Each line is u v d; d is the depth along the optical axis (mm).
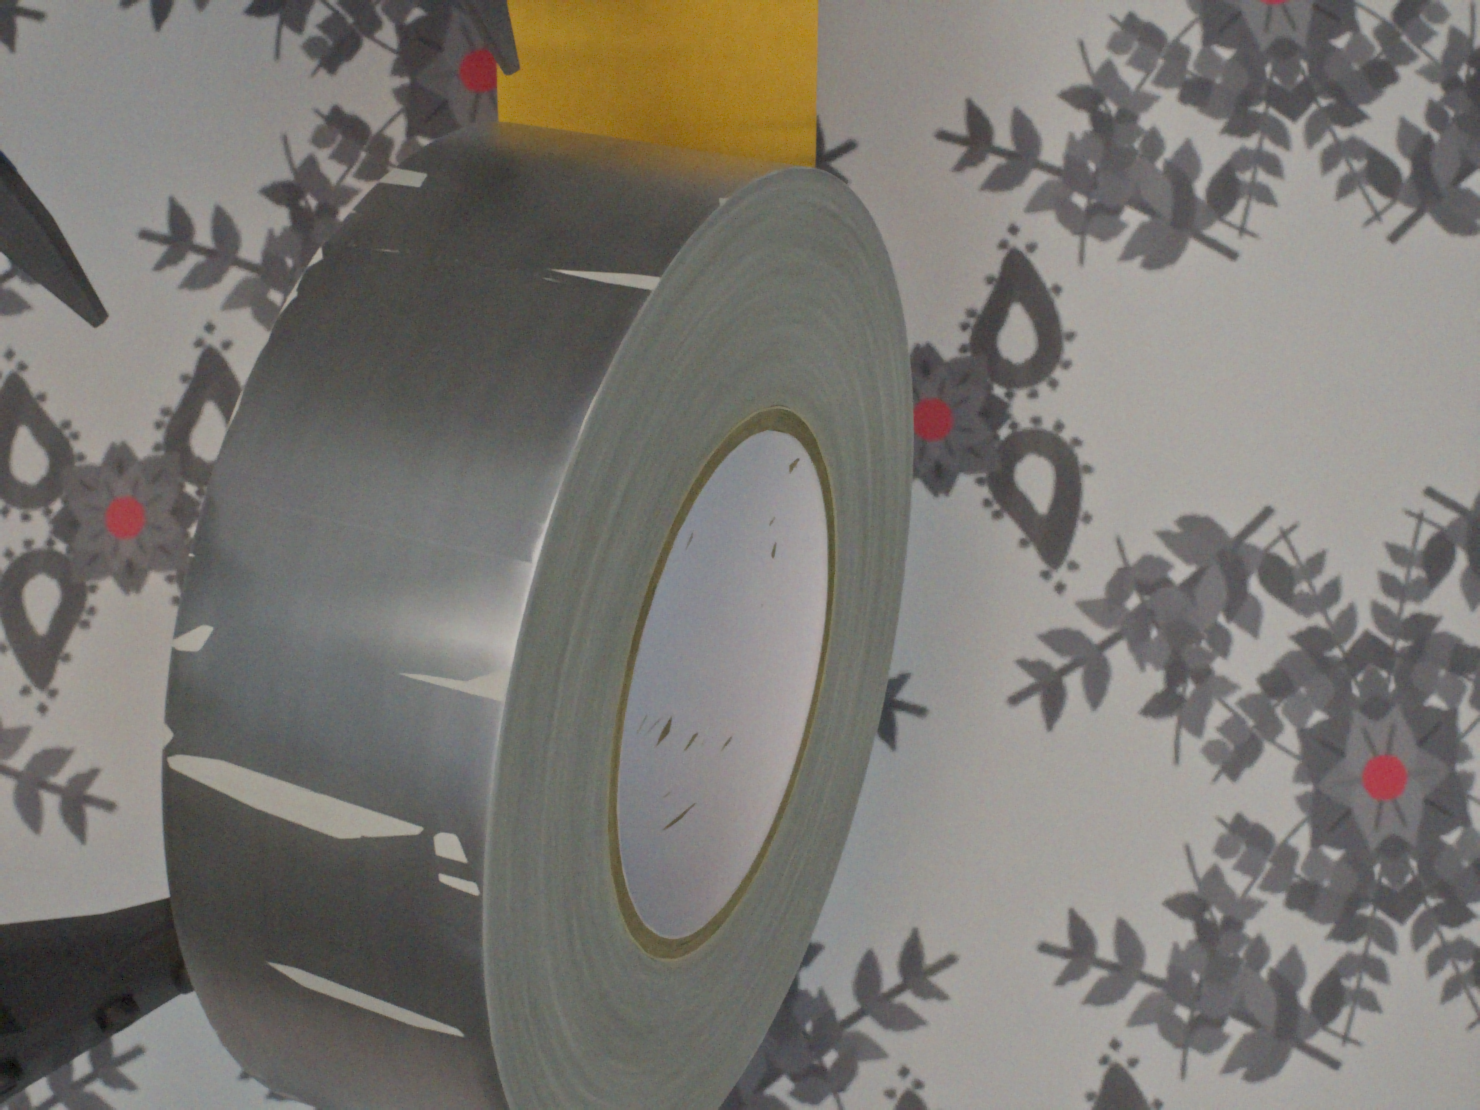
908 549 515
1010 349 517
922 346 517
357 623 306
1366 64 522
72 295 342
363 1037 325
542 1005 326
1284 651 513
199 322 517
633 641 331
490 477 305
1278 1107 507
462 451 307
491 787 301
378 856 309
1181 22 522
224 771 314
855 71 521
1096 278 519
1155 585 514
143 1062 507
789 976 415
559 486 303
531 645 303
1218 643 514
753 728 401
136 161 520
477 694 301
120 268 518
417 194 335
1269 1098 507
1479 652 513
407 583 305
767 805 395
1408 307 518
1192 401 517
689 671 405
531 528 302
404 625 304
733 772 399
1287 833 511
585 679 320
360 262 326
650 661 408
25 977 332
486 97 521
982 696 513
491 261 323
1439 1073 508
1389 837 511
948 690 513
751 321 347
